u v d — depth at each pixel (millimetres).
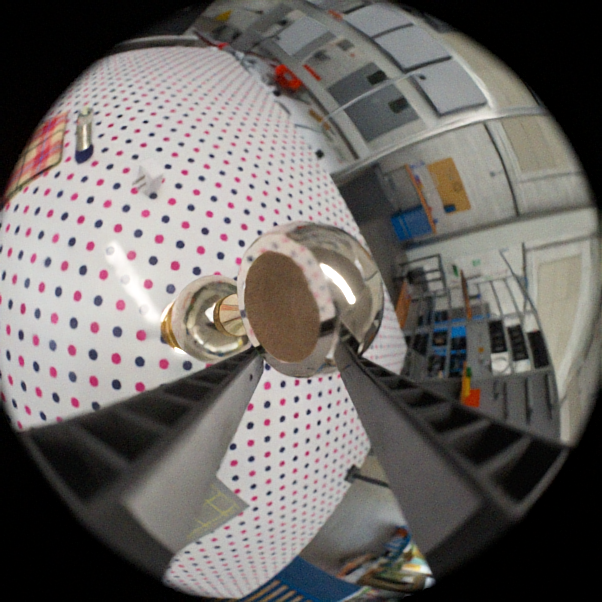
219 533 179
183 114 263
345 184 1735
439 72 242
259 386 324
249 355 76
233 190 343
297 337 58
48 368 98
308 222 60
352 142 709
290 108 736
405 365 1984
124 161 192
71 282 144
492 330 1513
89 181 151
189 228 278
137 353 204
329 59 2256
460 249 3291
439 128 466
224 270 314
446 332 1982
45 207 94
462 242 3187
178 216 266
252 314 73
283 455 325
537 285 2499
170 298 248
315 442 386
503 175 2043
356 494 1802
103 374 163
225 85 343
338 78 2610
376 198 1556
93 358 157
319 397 416
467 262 3683
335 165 894
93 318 166
